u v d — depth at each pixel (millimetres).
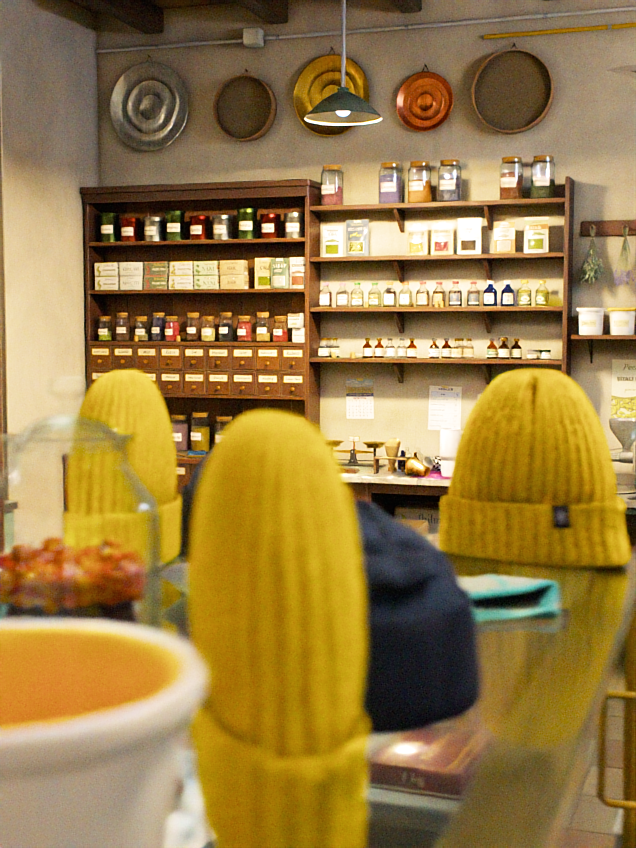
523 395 1456
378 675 839
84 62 6708
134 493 1357
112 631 493
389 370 6425
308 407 6377
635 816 1589
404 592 866
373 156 6371
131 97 6776
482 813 734
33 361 6288
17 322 6139
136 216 6808
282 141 6523
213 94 6629
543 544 1448
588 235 6038
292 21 6459
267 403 6639
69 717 495
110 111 6796
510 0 6095
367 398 6473
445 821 1694
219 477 656
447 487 5781
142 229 6802
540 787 849
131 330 6868
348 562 635
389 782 1759
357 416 6498
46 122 6354
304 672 607
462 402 6313
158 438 1405
